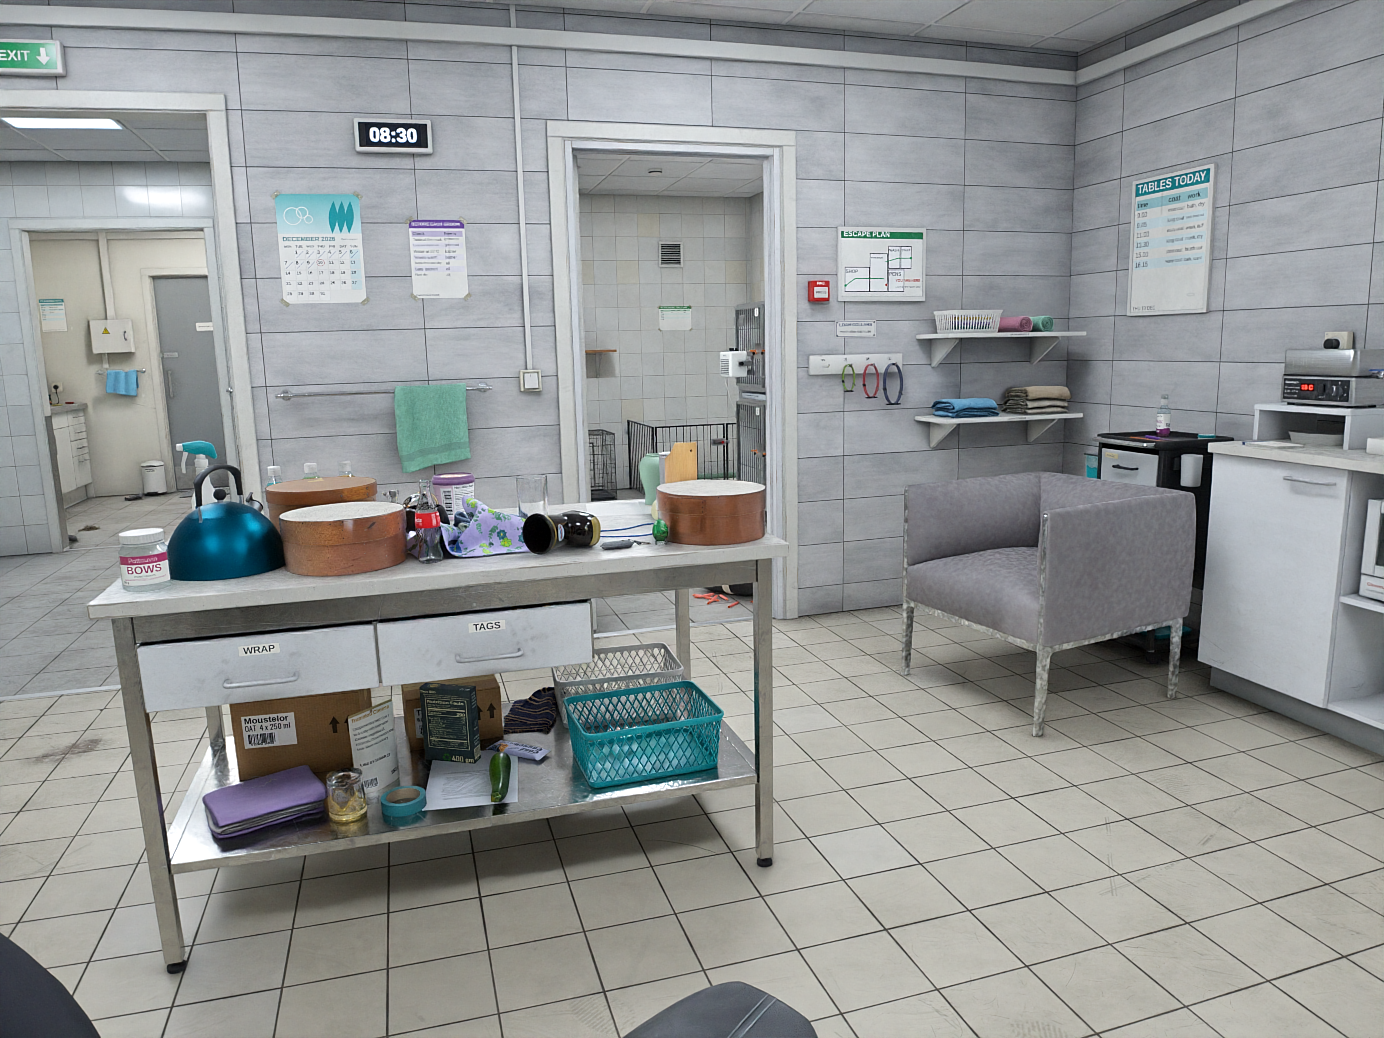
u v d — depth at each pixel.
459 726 2.274
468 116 3.541
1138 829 2.344
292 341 3.494
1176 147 3.749
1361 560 2.746
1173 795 2.512
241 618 1.804
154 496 8.721
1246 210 3.458
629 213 8.019
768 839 2.222
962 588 3.168
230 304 3.401
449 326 3.650
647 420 8.369
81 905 2.111
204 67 3.258
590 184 7.428
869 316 4.157
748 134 3.852
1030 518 3.468
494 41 3.493
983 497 3.425
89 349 8.575
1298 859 2.173
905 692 3.334
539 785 2.163
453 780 2.197
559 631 1.967
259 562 1.898
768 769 2.190
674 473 2.292
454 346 3.668
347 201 3.467
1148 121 3.877
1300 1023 1.641
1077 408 4.453
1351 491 2.687
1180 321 3.810
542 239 3.697
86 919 2.056
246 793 2.071
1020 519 3.446
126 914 2.076
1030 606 2.894
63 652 4.013
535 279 3.715
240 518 1.904
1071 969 1.823
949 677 3.470
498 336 3.710
